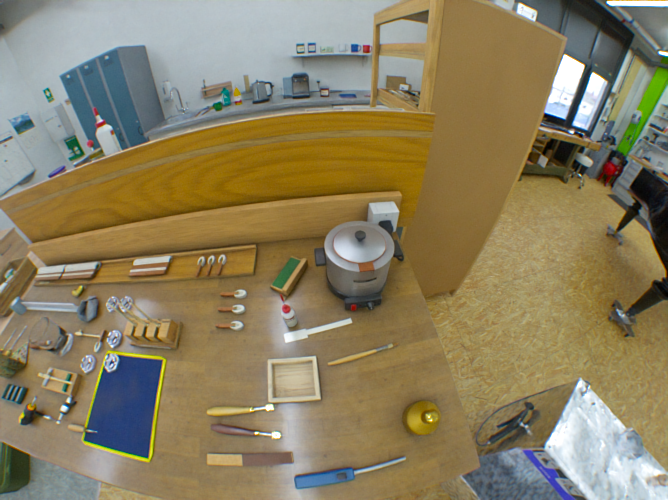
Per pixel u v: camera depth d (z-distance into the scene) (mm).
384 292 570
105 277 558
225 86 2123
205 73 1969
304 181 616
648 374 750
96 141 1704
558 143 2881
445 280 1317
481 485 445
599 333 1098
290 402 380
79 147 2006
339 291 534
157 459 257
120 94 1485
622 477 160
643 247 1744
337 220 677
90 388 320
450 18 411
